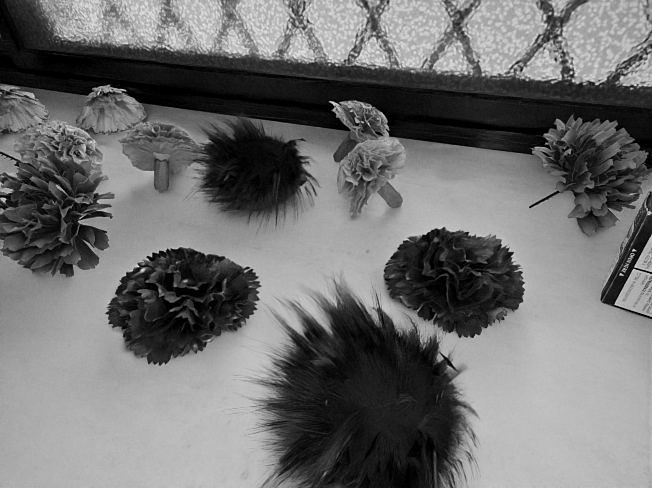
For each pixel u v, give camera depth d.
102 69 0.607
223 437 0.227
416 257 0.279
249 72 0.533
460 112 0.467
